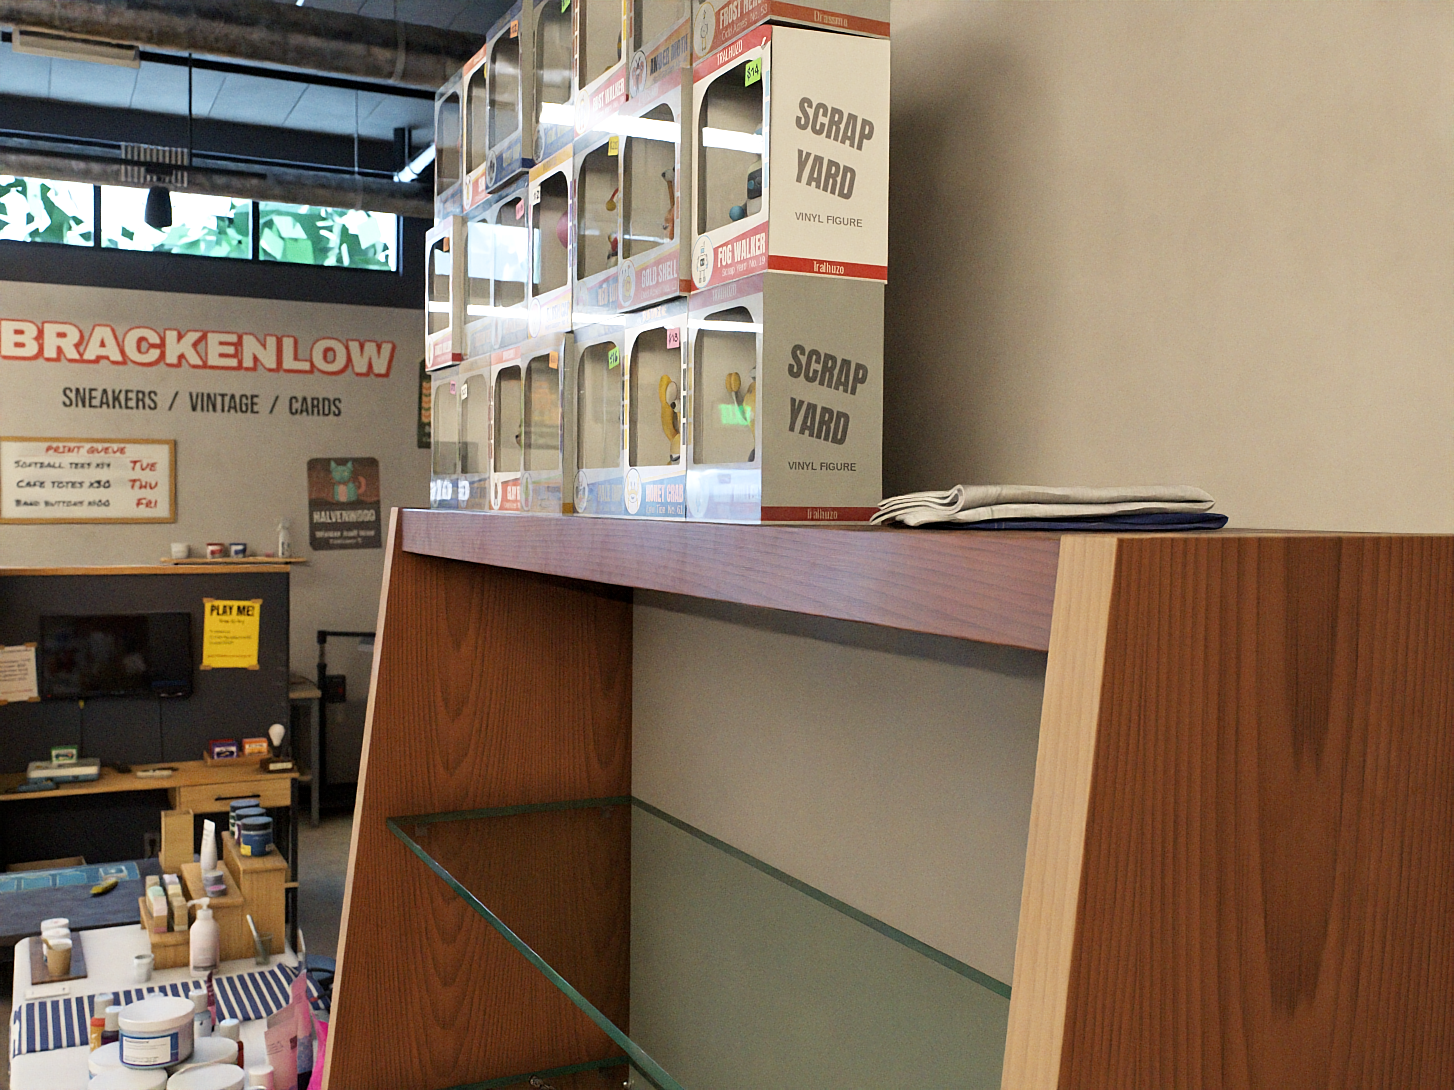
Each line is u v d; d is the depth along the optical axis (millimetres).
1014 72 1165
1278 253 919
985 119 1200
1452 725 681
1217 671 611
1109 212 1063
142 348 7971
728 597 917
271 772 5608
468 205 1500
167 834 4067
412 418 8667
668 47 1026
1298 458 905
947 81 1250
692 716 1701
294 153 8310
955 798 1217
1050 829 599
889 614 745
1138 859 594
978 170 1209
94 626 5617
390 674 1727
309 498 8405
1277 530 864
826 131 908
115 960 3334
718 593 930
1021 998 603
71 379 7813
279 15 4627
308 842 7474
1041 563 633
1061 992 582
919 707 1266
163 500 8034
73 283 7803
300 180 7186
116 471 7919
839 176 913
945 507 782
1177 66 999
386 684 1725
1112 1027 590
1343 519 874
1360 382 863
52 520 7773
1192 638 604
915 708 1272
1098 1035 587
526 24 1303
